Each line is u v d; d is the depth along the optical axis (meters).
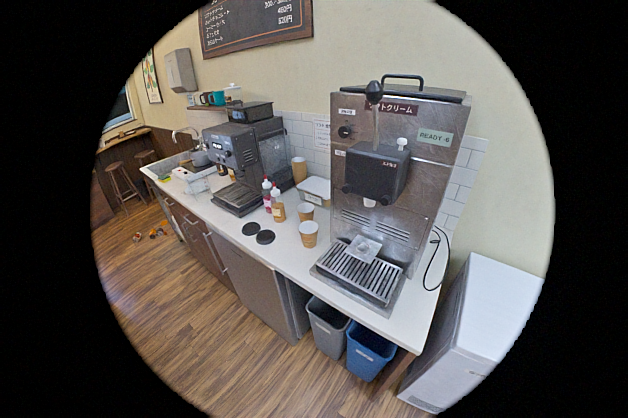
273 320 1.218
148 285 1.680
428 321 0.571
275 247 0.841
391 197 0.470
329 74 0.893
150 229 2.348
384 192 0.474
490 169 0.704
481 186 0.751
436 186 0.483
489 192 0.742
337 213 0.727
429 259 0.768
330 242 0.859
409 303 0.624
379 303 0.584
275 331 1.346
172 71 1.417
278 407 1.015
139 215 2.602
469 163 0.731
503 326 0.567
